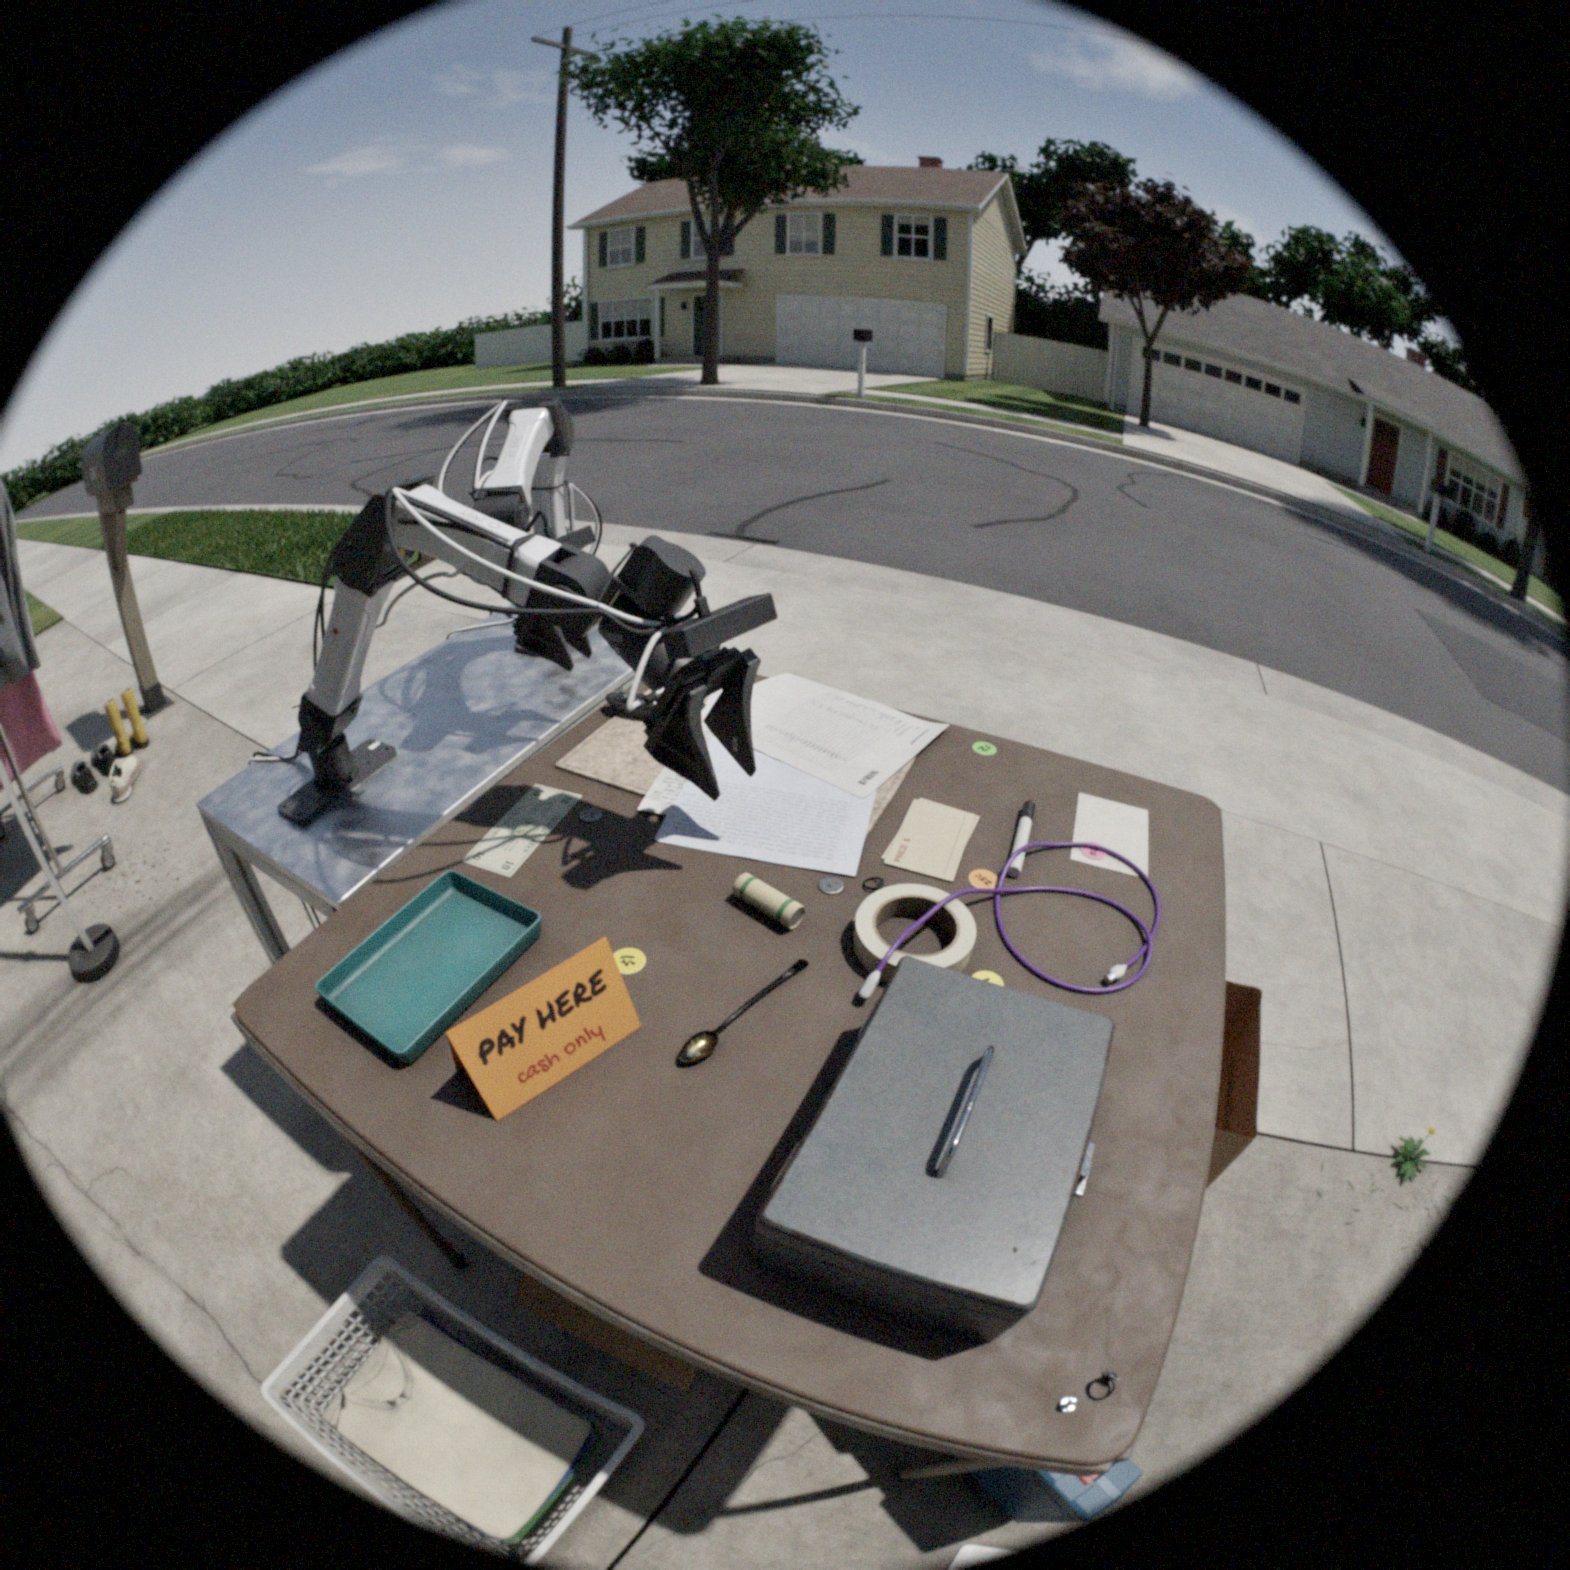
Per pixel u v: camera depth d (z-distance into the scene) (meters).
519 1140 0.506
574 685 1.202
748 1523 0.611
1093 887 0.752
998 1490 0.578
